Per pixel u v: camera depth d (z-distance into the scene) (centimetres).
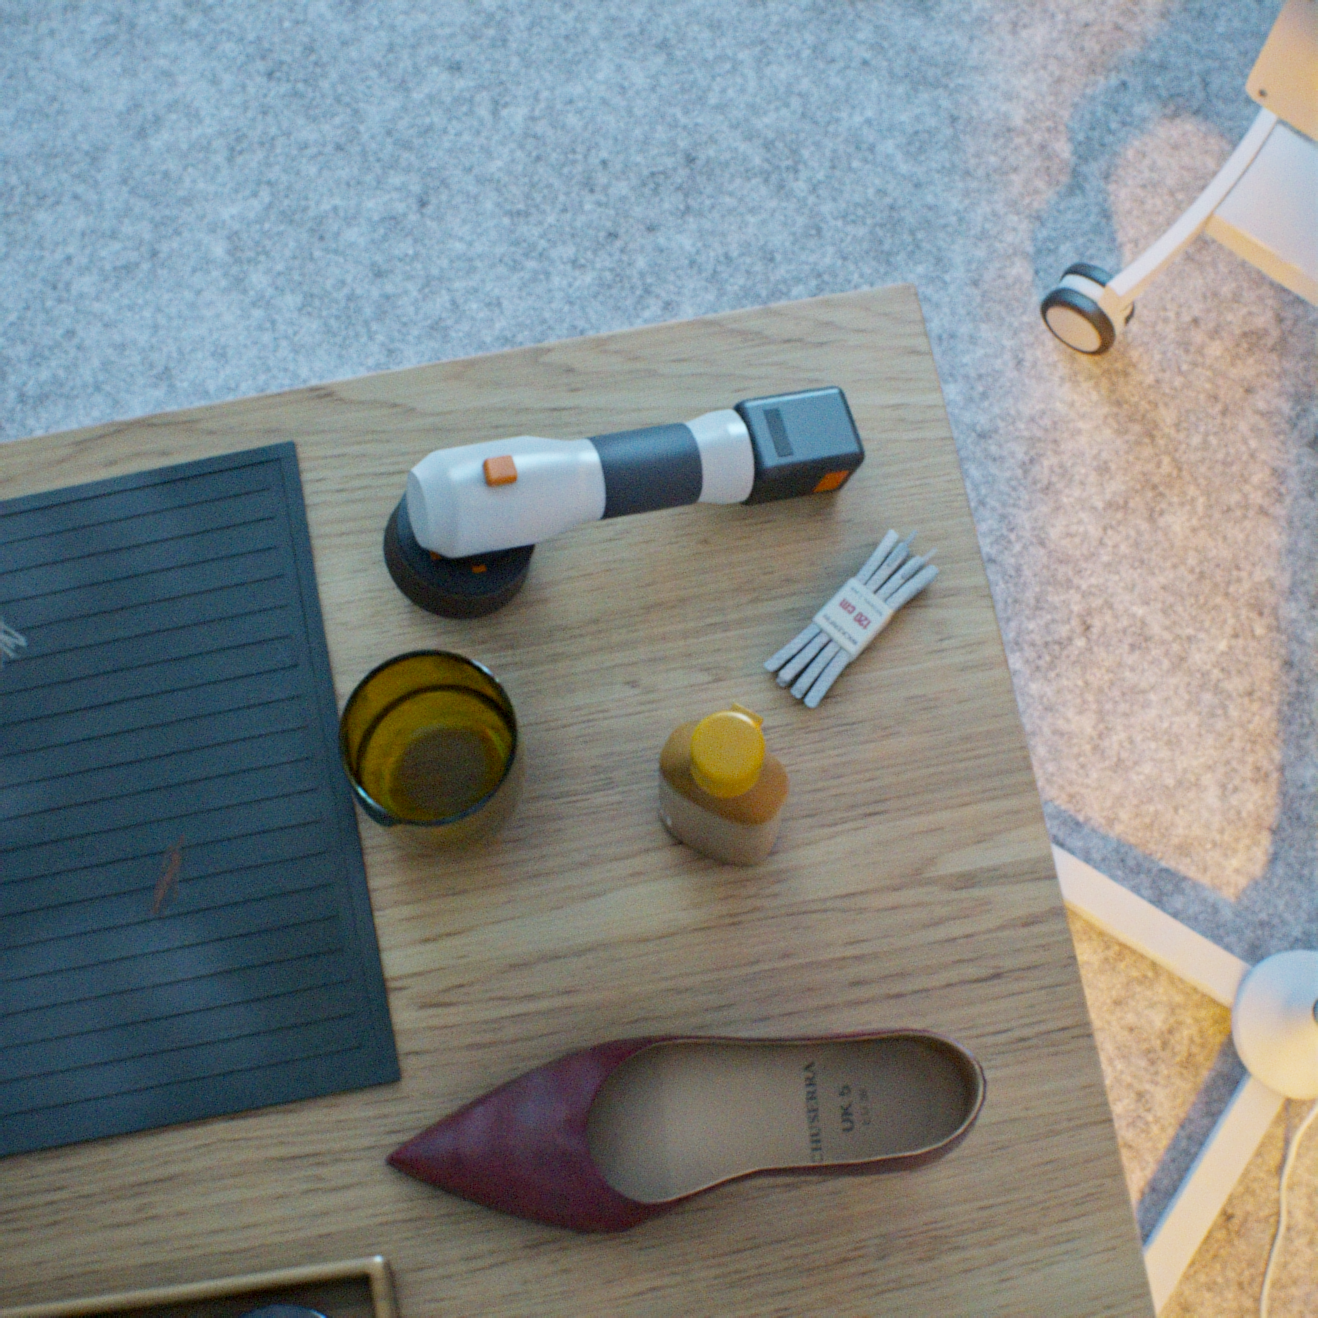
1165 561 182.5
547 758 94.8
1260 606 181.3
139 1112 89.6
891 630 96.7
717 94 195.5
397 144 193.8
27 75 195.9
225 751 94.4
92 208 191.7
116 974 91.4
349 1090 90.4
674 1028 91.3
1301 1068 163.2
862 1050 83.4
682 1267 88.4
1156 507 183.9
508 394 99.9
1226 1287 164.6
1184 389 187.2
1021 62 197.0
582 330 188.3
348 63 196.3
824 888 93.2
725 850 90.3
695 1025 91.4
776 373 100.3
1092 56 197.3
